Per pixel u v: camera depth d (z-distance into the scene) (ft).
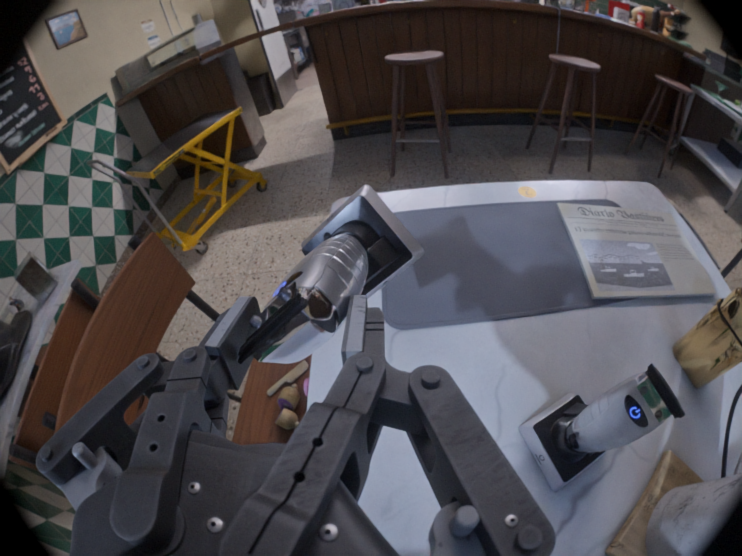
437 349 1.071
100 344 1.078
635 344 0.905
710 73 3.489
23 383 1.231
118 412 0.209
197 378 0.252
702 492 0.346
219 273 5.081
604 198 1.441
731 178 3.791
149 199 4.079
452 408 0.224
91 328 1.034
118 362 1.179
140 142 6.245
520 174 5.606
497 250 1.309
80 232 4.508
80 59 3.496
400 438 0.891
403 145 6.569
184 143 4.369
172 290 1.596
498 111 6.318
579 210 1.368
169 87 5.793
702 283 0.940
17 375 1.250
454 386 0.245
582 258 1.177
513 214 1.441
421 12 4.954
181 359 0.275
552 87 6.075
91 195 4.769
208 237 5.859
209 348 0.303
